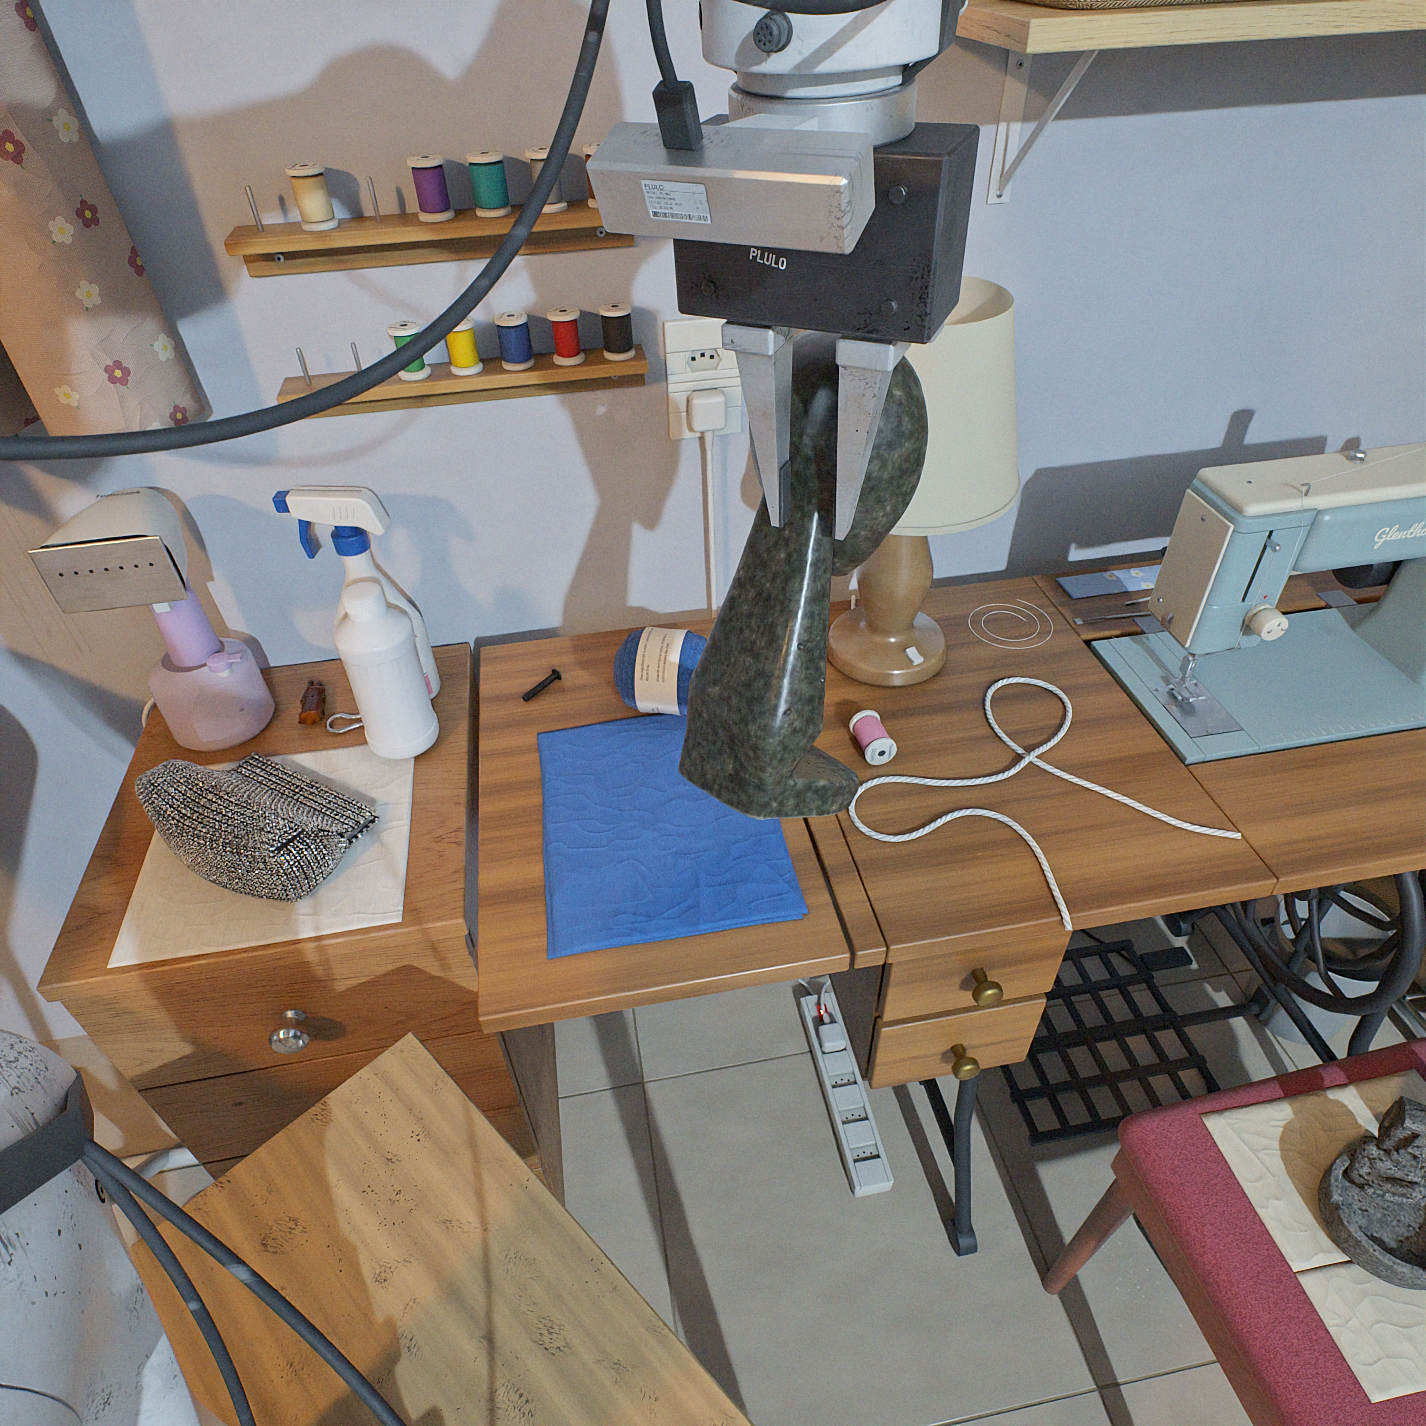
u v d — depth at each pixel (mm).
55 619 1001
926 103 834
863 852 787
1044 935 743
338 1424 519
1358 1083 950
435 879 830
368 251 823
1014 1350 1161
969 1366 1150
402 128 777
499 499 1003
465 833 872
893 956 723
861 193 287
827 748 884
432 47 746
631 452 996
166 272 813
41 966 1336
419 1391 529
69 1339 262
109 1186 294
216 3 706
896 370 454
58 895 1255
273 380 886
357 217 808
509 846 804
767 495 469
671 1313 1203
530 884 772
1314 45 859
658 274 886
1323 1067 969
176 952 779
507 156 803
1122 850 780
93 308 721
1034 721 904
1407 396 1125
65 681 1051
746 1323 1192
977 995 764
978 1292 1210
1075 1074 1315
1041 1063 1443
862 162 281
